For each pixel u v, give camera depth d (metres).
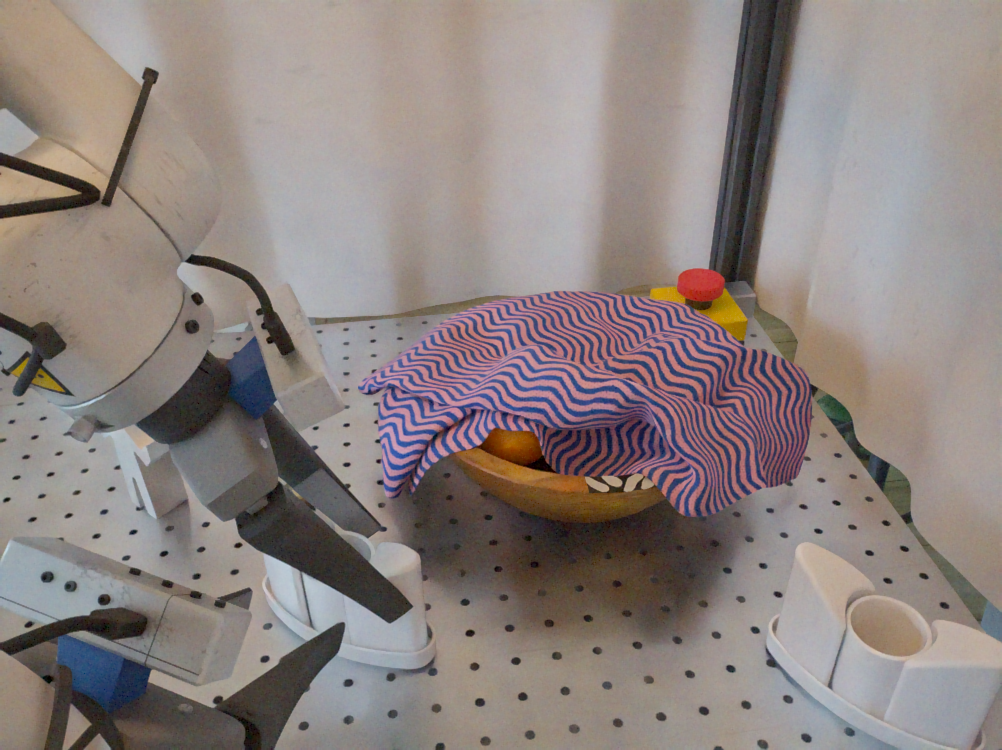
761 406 0.636
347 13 0.734
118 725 0.316
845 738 0.505
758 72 0.769
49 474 0.706
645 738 0.507
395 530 0.646
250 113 0.780
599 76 0.785
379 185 0.818
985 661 0.448
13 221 0.335
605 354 0.700
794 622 0.525
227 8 0.730
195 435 0.417
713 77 0.814
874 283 0.693
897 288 0.647
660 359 0.646
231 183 0.810
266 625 0.580
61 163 0.351
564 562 0.618
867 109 0.653
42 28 0.343
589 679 0.540
